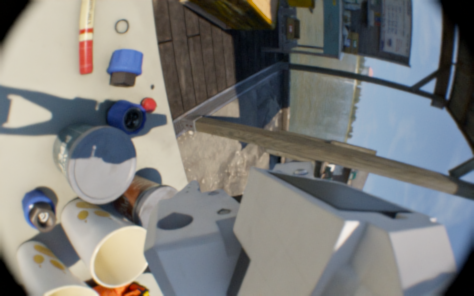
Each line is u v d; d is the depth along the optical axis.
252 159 3.064
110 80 0.253
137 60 0.237
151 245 0.058
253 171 0.055
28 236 0.178
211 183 2.297
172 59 1.411
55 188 0.215
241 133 1.478
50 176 0.207
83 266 0.260
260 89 2.723
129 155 0.229
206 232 0.061
